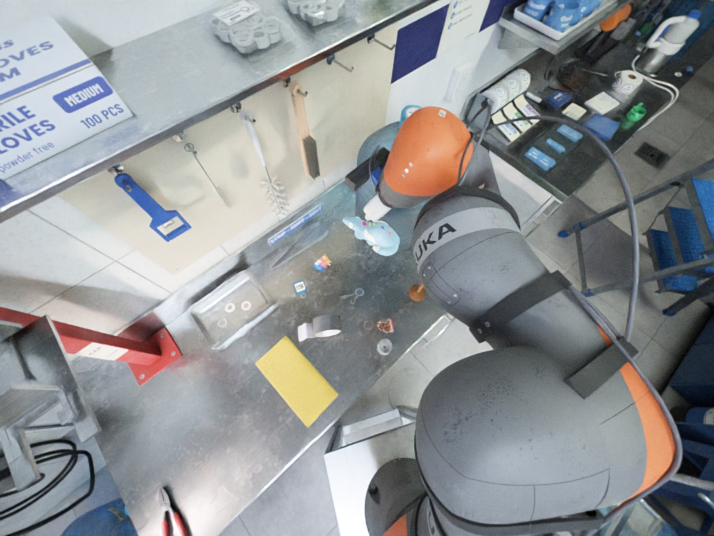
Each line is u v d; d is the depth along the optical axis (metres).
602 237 2.115
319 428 0.850
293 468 1.516
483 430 0.222
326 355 0.934
